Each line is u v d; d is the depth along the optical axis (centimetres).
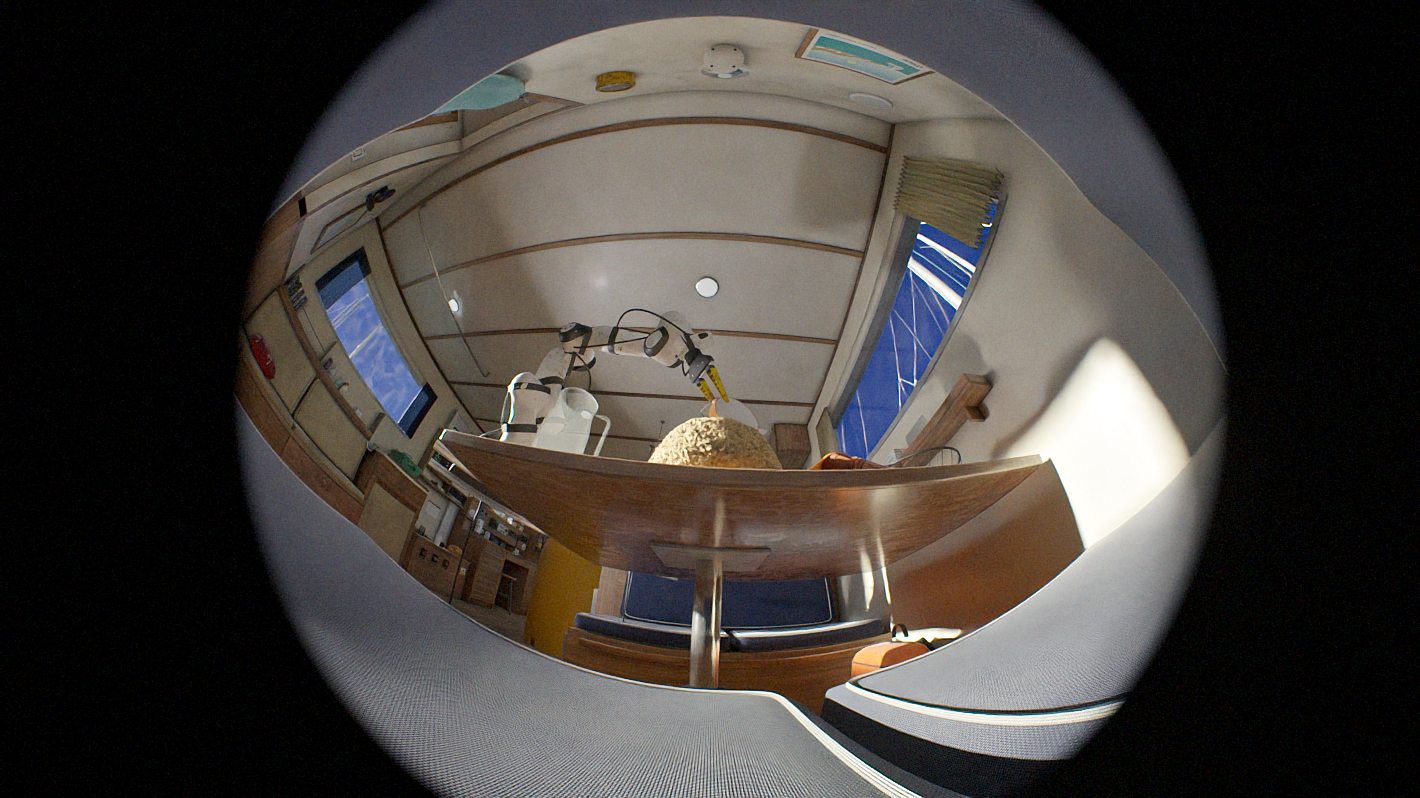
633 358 194.3
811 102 80.1
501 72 21.3
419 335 163.1
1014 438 47.2
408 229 93.5
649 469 32.8
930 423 72.3
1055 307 33.1
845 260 139.9
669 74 56.0
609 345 99.8
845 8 5.6
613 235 130.7
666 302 163.1
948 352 76.0
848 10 5.8
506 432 66.4
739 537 47.8
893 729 5.4
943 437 71.9
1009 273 46.2
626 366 199.7
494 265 134.3
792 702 12.0
